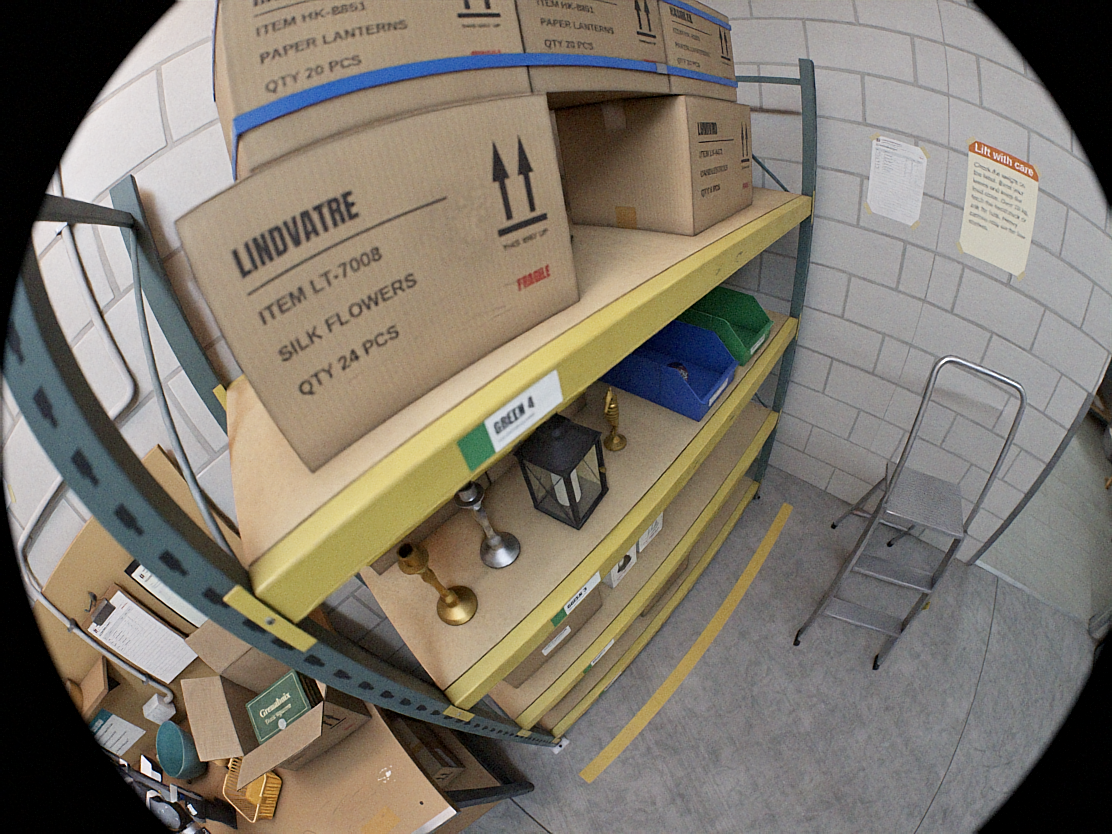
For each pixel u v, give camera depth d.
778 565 1.649
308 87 0.182
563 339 0.437
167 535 0.160
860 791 0.744
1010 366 0.823
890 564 1.065
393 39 0.205
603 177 0.699
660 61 0.432
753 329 1.205
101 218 0.158
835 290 1.307
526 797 1.038
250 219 0.202
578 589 0.676
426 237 0.323
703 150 0.588
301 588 0.266
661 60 0.433
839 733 0.984
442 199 0.315
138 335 0.385
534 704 0.872
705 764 1.056
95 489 0.108
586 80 0.369
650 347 1.197
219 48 0.115
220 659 0.526
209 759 0.312
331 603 0.934
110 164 0.196
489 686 0.584
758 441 1.449
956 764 0.588
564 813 0.976
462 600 0.659
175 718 0.468
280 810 0.390
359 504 0.294
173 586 0.166
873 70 0.657
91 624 0.275
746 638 1.427
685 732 1.178
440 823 0.448
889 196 0.922
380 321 0.326
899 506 0.990
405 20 0.199
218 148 0.373
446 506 0.810
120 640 0.346
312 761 0.519
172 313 0.398
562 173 0.990
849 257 1.185
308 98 0.187
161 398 0.270
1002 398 0.900
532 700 0.880
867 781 0.765
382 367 0.346
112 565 0.363
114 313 0.326
